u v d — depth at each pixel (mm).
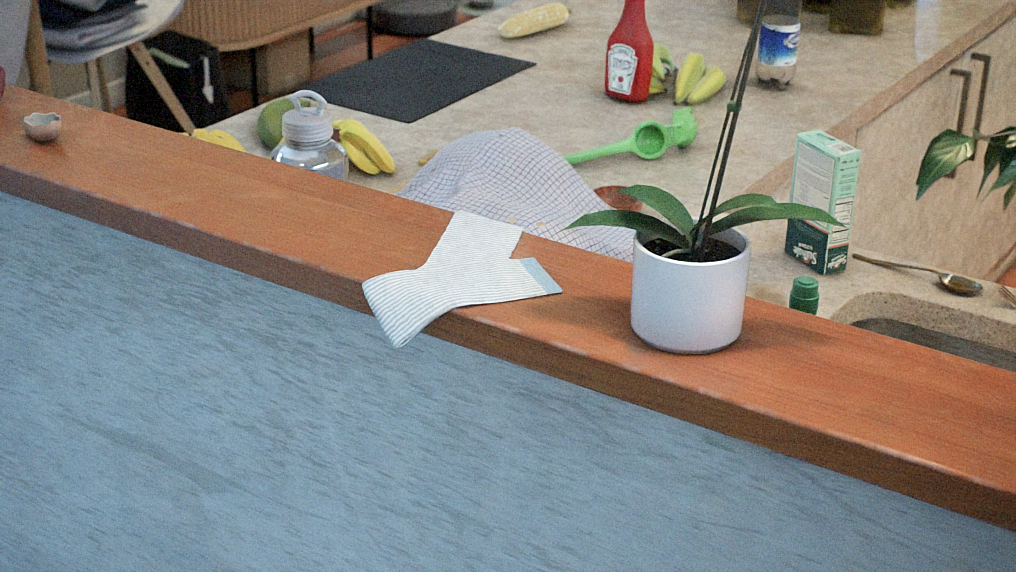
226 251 1716
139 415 1995
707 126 2666
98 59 4805
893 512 1419
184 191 1817
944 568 1410
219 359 1868
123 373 1982
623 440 1565
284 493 1890
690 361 1474
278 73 5457
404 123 2656
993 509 1304
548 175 2195
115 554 2138
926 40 3119
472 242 1694
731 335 1491
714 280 1449
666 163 2512
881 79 2901
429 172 2250
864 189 2964
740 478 1501
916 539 1416
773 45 2795
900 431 1368
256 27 5131
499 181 2177
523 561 1705
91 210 1821
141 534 2086
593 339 1510
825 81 2885
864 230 3027
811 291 1594
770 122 2688
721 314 1470
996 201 3810
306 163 2222
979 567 1390
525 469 1654
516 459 1656
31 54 4138
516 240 1702
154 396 1963
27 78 4977
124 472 2057
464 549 1750
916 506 1403
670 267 1447
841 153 2083
